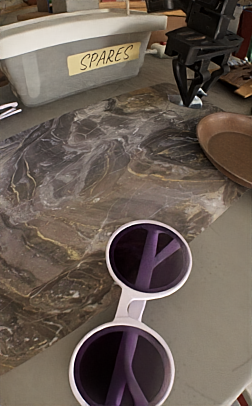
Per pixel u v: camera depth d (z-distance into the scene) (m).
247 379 0.116
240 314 0.146
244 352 0.128
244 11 1.442
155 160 0.248
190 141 0.273
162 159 0.249
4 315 0.143
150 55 0.523
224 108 0.340
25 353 0.128
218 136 0.275
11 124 0.303
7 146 0.267
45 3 0.571
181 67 0.271
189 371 0.123
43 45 0.241
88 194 0.216
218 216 0.201
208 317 0.146
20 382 0.116
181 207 0.207
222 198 0.215
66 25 0.239
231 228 0.193
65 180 0.228
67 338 0.137
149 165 0.242
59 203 0.209
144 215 0.201
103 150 0.258
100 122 0.297
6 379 0.115
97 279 0.164
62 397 0.112
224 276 0.165
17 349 0.129
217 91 0.385
